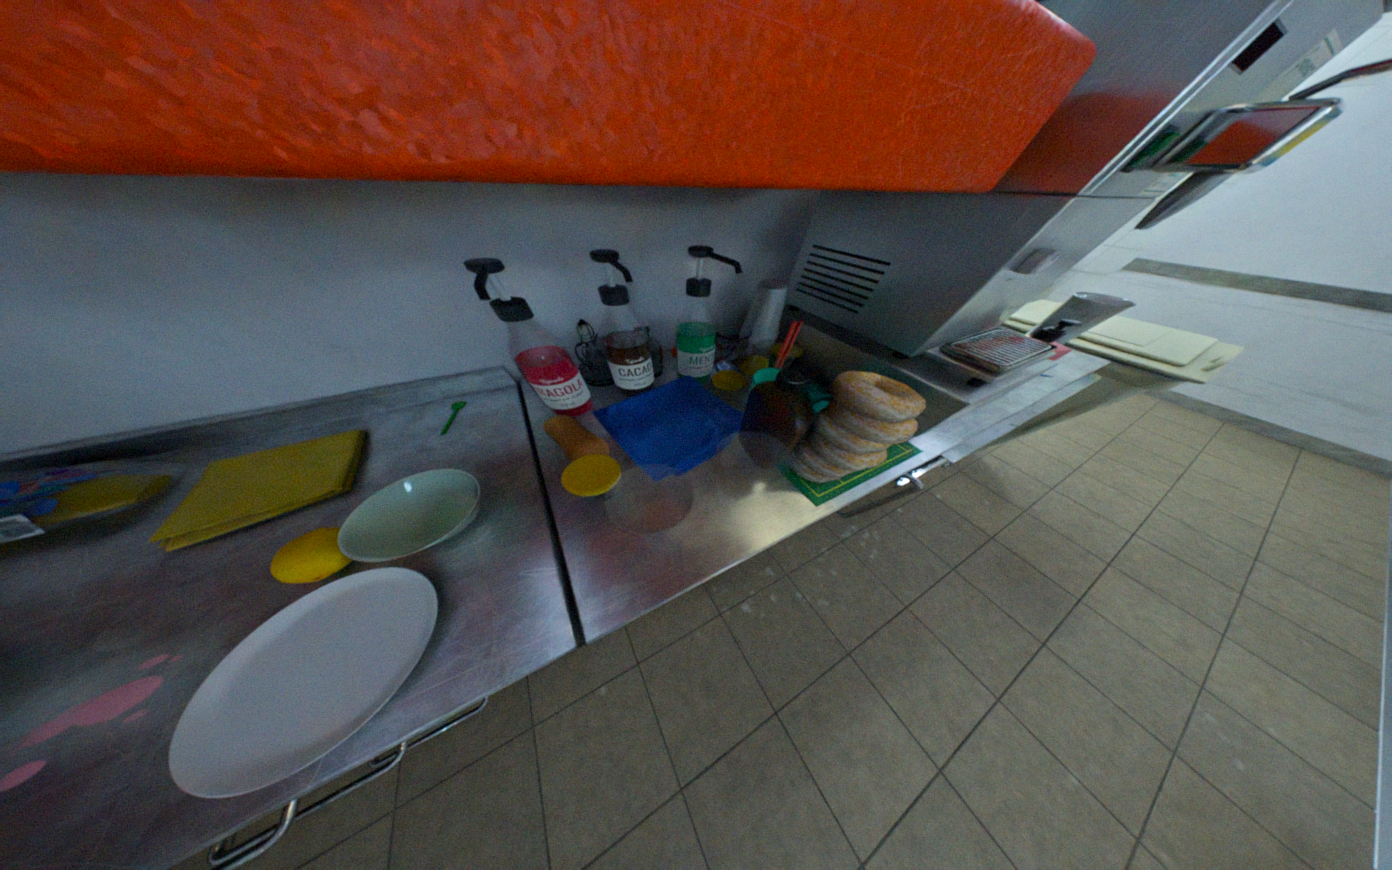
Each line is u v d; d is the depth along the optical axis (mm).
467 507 337
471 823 625
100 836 173
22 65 51
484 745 709
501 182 95
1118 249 1881
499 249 378
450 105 76
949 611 966
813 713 771
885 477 403
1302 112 207
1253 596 1035
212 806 182
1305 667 883
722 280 579
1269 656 901
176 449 392
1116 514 1278
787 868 597
